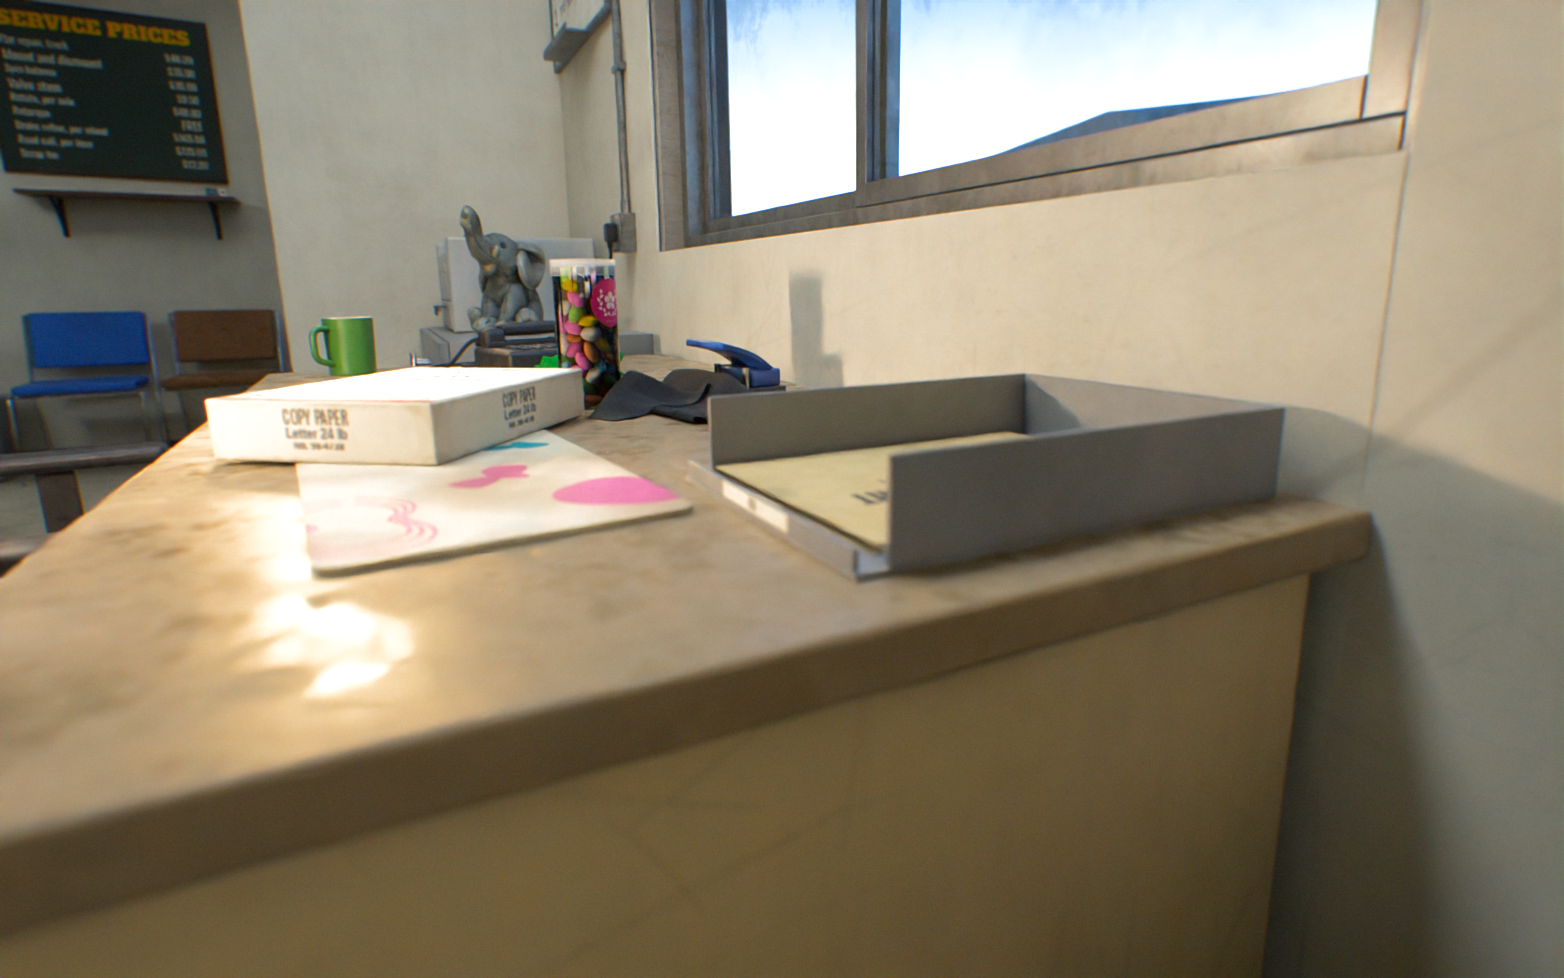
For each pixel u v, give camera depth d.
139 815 0.241
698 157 1.758
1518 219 0.447
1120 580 0.423
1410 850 0.530
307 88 2.179
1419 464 0.501
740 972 0.379
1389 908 0.546
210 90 4.483
